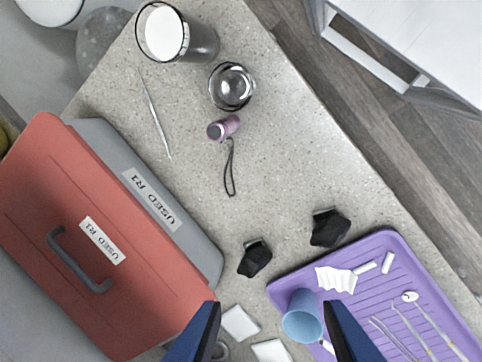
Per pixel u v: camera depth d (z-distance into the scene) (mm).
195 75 485
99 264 518
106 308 550
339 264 519
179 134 528
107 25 875
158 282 491
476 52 473
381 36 500
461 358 503
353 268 513
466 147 1200
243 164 512
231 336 649
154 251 474
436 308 497
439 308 495
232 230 561
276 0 1218
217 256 561
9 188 517
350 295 533
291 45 1254
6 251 607
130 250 485
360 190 471
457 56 481
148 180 539
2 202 534
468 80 487
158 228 462
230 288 608
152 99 520
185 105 507
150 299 511
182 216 552
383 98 1223
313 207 502
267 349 625
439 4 467
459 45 476
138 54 501
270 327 611
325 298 548
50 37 1114
